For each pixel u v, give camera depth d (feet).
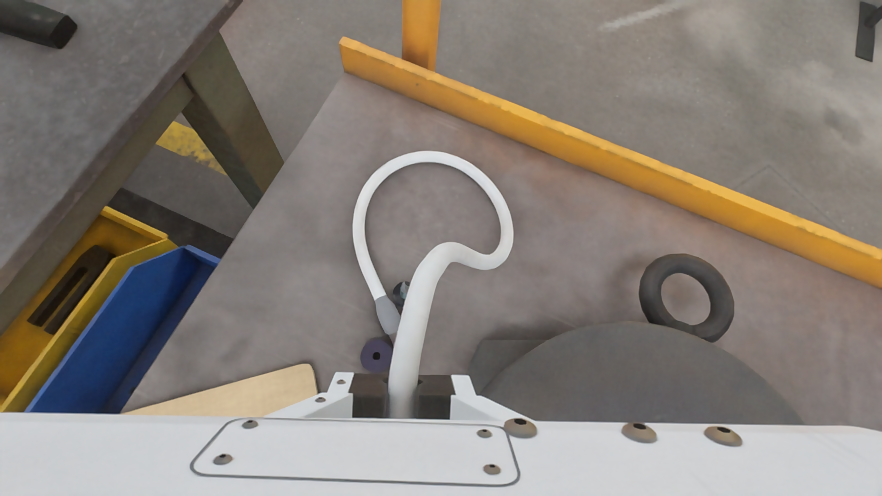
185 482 0.211
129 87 0.877
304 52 4.445
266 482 0.214
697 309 1.036
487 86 4.418
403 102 1.195
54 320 2.705
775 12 4.987
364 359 0.940
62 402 2.302
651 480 0.232
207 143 1.370
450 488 0.217
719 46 4.765
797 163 4.293
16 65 0.881
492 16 4.744
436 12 1.062
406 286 0.943
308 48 4.465
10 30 0.880
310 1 4.682
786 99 4.561
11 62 0.882
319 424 0.270
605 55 4.638
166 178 3.887
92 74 0.883
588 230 1.092
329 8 4.662
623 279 1.053
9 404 2.137
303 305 0.991
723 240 1.102
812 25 4.947
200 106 1.158
